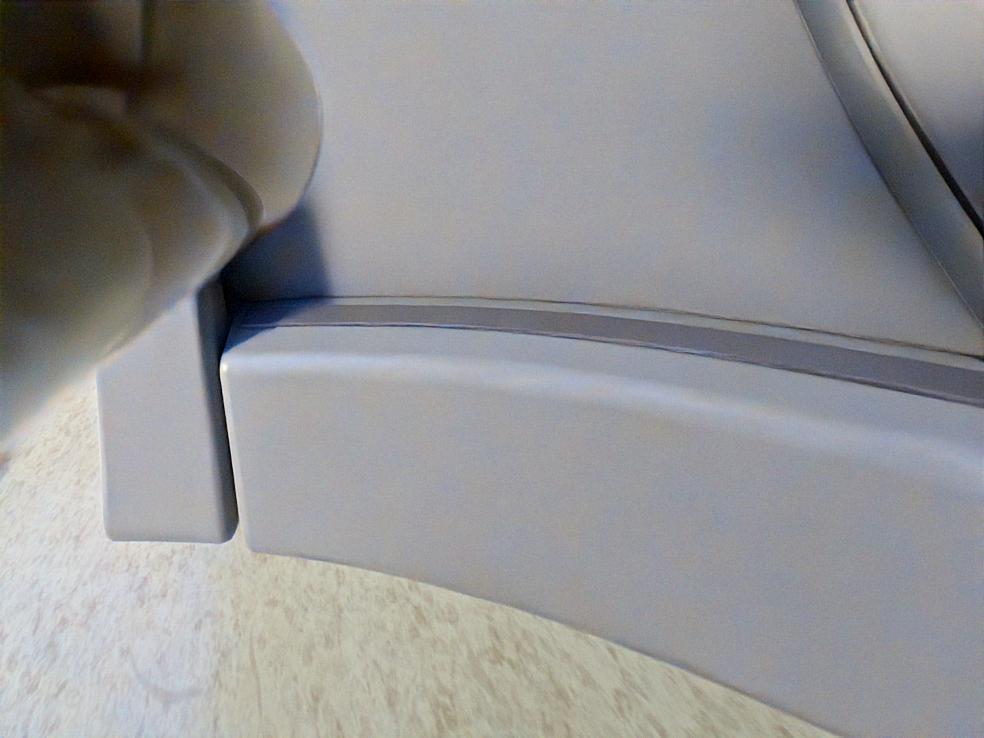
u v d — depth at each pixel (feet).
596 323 0.530
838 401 0.456
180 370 0.569
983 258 0.527
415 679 0.696
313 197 0.646
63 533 0.951
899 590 0.427
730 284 0.536
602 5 0.565
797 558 0.436
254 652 0.740
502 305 0.575
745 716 0.677
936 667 0.425
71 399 1.268
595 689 0.685
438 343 0.525
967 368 0.491
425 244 0.606
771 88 0.531
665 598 0.454
